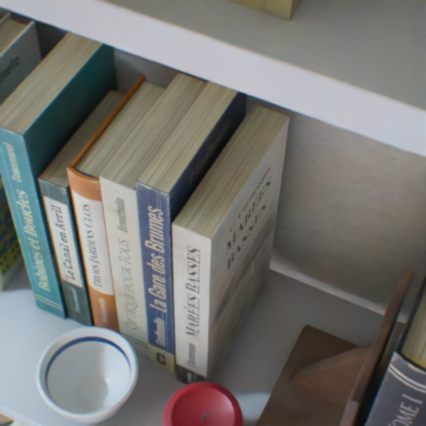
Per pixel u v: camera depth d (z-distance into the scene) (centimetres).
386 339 53.3
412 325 43.1
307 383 62.0
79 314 67.6
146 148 52.7
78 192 53.9
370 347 53.1
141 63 63.0
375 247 66.3
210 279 52.6
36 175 55.1
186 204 50.7
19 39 58.6
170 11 26.8
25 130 51.8
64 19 28.5
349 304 70.7
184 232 49.8
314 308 70.3
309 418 61.7
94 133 57.5
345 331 69.0
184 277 53.7
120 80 65.6
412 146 25.5
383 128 25.5
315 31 26.4
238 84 27.0
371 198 62.4
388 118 25.1
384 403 45.5
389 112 24.9
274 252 73.1
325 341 65.7
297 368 64.2
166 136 53.4
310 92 25.8
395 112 24.8
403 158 57.9
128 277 58.9
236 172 52.4
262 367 66.8
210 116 52.4
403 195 60.6
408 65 25.5
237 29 26.3
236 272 58.7
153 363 66.6
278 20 26.7
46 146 54.9
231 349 67.7
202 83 56.5
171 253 53.3
